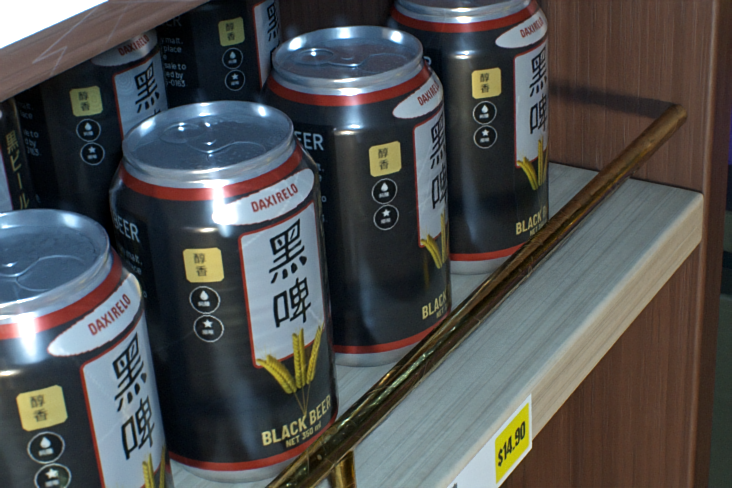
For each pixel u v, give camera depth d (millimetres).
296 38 500
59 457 359
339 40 505
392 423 484
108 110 539
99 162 546
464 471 461
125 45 538
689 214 613
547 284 561
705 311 660
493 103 529
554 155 663
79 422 357
